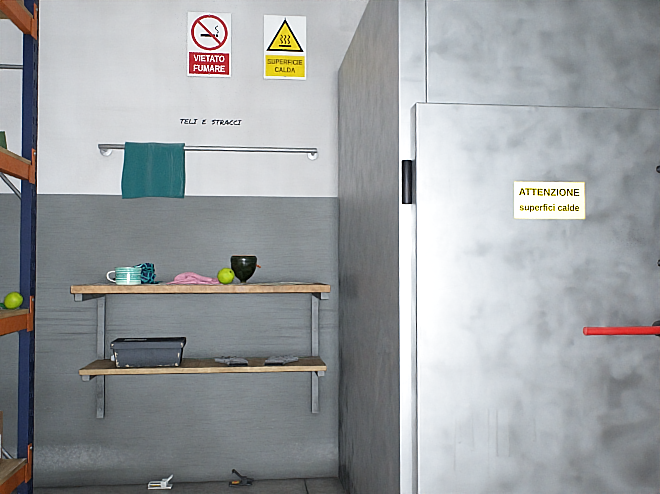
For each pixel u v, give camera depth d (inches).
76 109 119.37
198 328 120.59
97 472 117.89
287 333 122.34
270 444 121.40
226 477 120.35
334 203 124.03
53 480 117.03
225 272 107.07
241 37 123.04
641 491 71.96
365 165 94.41
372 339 88.56
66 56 119.45
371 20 90.02
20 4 102.64
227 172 122.01
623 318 72.32
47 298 117.84
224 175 121.93
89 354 118.35
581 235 72.08
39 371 117.32
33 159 108.19
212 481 119.84
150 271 110.51
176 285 102.70
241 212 122.07
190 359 117.80
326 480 120.38
